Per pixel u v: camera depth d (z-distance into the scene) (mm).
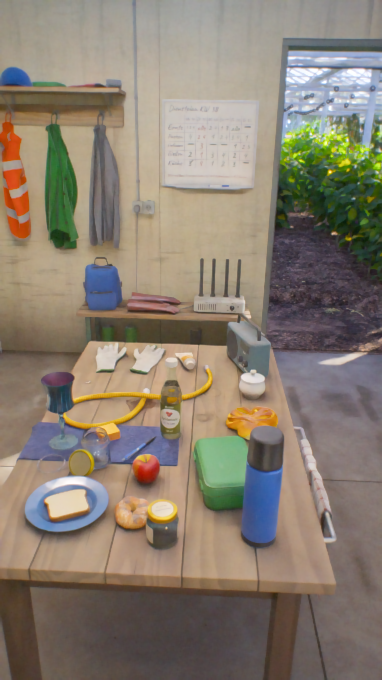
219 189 3357
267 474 1007
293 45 3030
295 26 2993
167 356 2003
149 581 1016
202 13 2989
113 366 1877
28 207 3335
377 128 19436
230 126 3199
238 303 3343
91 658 1613
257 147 3250
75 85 2958
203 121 3195
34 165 3351
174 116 3192
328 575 1016
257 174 3311
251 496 1040
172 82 3132
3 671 1569
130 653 1631
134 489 1251
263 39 3025
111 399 1672
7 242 3552
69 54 3099
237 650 1647
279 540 1102
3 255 3588
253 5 2963
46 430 1483
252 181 3312
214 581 1009
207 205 3399
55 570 1017
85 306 3469
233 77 3107
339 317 4710
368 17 2960
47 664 1592
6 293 3694
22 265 3610
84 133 3264
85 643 1660
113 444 1422
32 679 1220
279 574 1016
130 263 3570
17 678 1219
